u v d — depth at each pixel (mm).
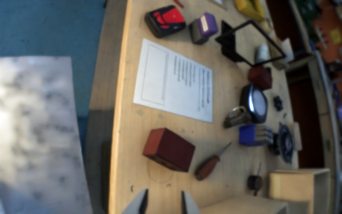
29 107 274
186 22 469
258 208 300
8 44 865
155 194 312
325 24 1830
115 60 1037
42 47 983
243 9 664
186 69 423
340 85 1657
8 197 221
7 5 875
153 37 393
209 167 364
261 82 562
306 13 1730
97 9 1249
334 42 1730
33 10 981
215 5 580
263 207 301
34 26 973
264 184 508
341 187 1185
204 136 410
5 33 859
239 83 543
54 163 278
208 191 381
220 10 590
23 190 239
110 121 942
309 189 395
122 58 355
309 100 1982
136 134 319
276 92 692
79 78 1078
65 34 1080
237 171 448
